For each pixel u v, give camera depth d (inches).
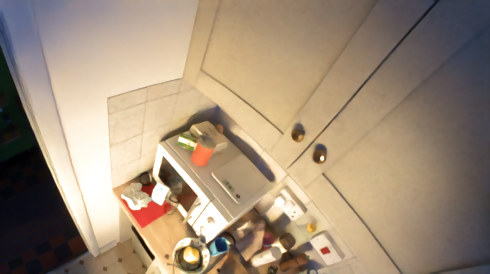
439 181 7.31
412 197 9.13
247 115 20.75
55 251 70.88
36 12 12.17
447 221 7.33
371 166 11.39
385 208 11.25
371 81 8.90
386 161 10.19
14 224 74.85
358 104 10.39
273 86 16.47
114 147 31.50
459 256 6.94
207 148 28.16
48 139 22.88
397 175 9.73
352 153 12.51
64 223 75.89
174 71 25.09
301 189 28.66
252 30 14.94
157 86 25.65
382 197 11.26
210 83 22.92
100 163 33.20
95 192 39.31
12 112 69.53
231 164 31.65
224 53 19.11
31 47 13.93
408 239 10.01
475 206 5.80
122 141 31.47
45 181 84.51
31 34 13.10
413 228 9.51
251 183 30.02
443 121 6.23
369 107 9.77
